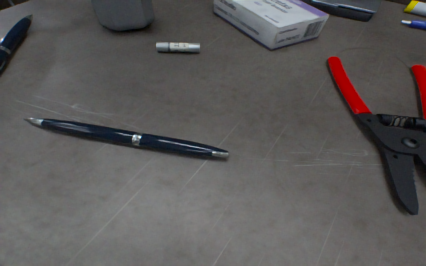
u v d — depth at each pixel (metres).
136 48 0.237
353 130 0.184
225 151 0.156
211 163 0.160
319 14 0.240
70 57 0.223
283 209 0.143
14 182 0.145
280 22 0.225
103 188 0.145
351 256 0.128
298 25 0.231
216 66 0.226
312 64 0.235
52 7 0.280
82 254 0.122
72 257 0.121
